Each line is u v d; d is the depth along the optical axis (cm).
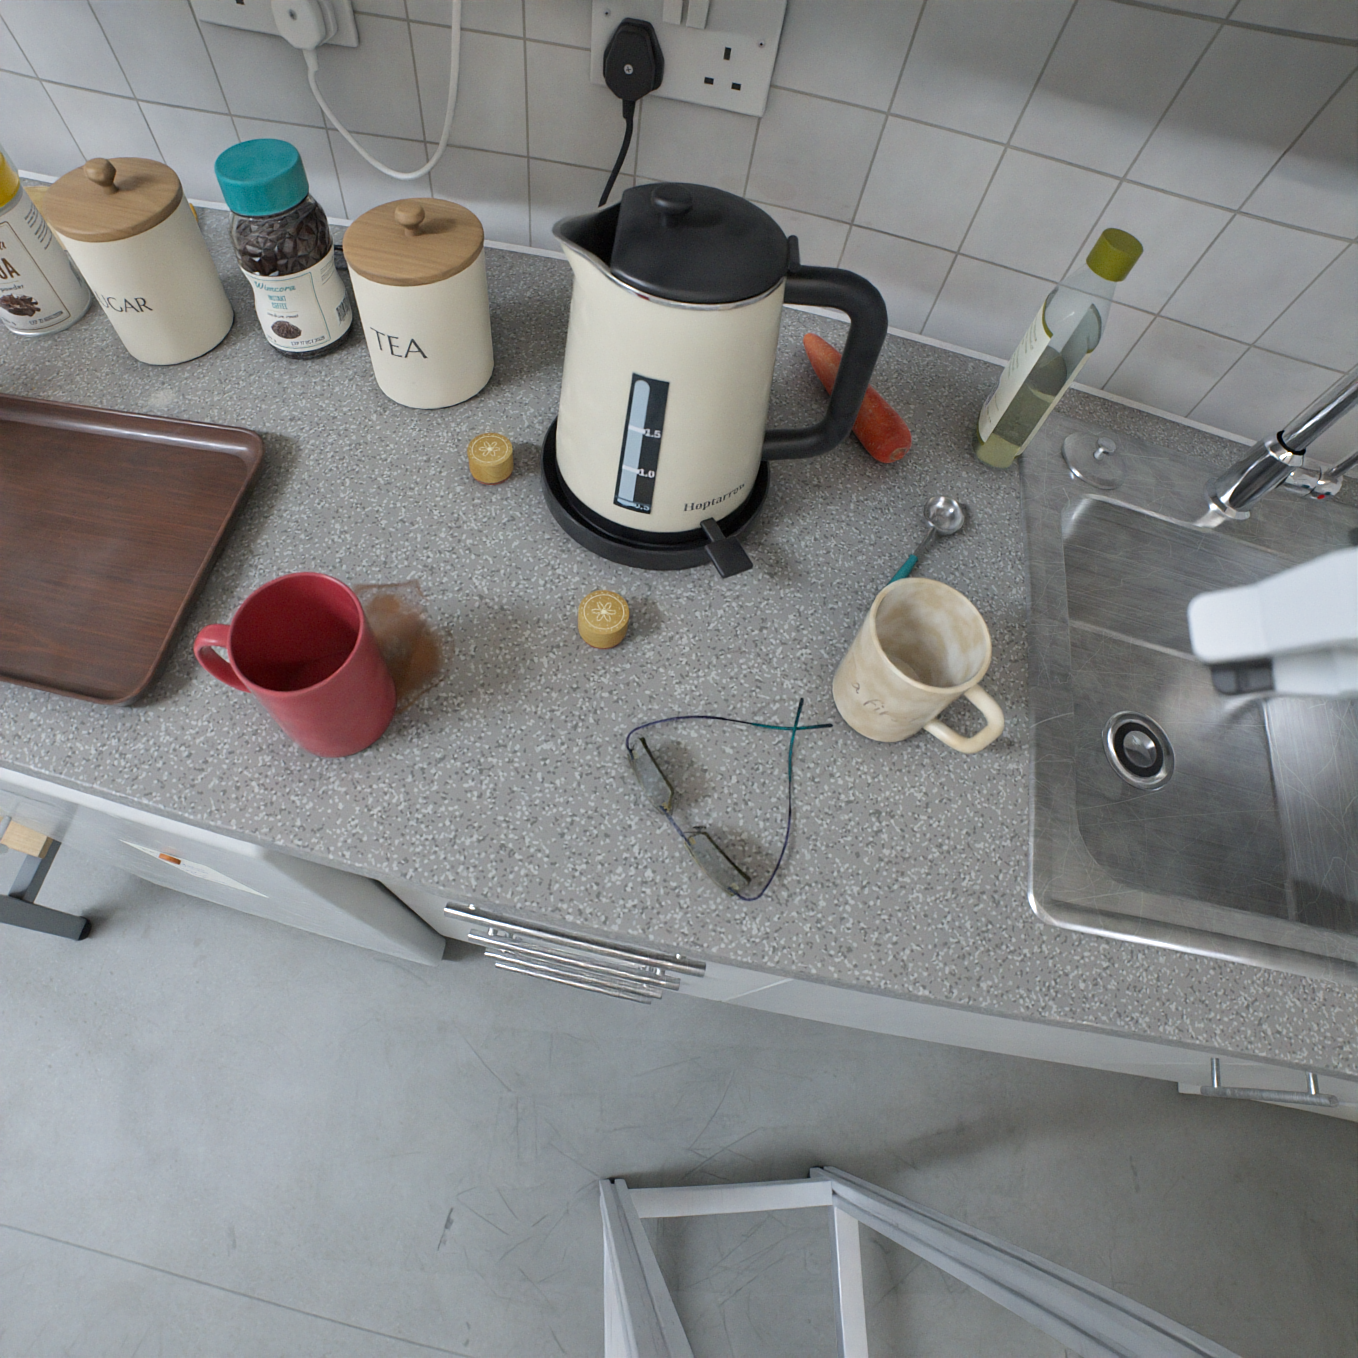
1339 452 69.5
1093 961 47.7
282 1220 109.6
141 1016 120.0
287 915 101.5
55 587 51.9
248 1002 123.1
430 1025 124.8
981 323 68.4
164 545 54.2
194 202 72.4
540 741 50.9
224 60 59.3
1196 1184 122.3
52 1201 107.0
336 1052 121.4
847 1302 100.4
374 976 127.2
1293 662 21.8
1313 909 66.0
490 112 60.0
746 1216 116.2
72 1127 111.6
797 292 43.1
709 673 54.1
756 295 40.2
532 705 51.9
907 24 48.3
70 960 122.3
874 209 61.2
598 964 69.1
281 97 61.4
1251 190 52.0
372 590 54.6
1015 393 58.0
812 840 49.7
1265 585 17.6
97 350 62.8
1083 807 70.9
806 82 53.2
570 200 66.5
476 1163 116.4
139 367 62.3
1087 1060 105.7
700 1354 107.0
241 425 60.2
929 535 59.6
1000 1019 79.4
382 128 62.7
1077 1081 128.8
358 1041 122.5
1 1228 105.0
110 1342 100.6
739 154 59.5
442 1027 124.9
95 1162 109.9
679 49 52.3
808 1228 116.0
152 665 50.1
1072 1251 116.6
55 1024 117.7
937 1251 74.0
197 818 46.6
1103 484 65.1
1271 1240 119.4
